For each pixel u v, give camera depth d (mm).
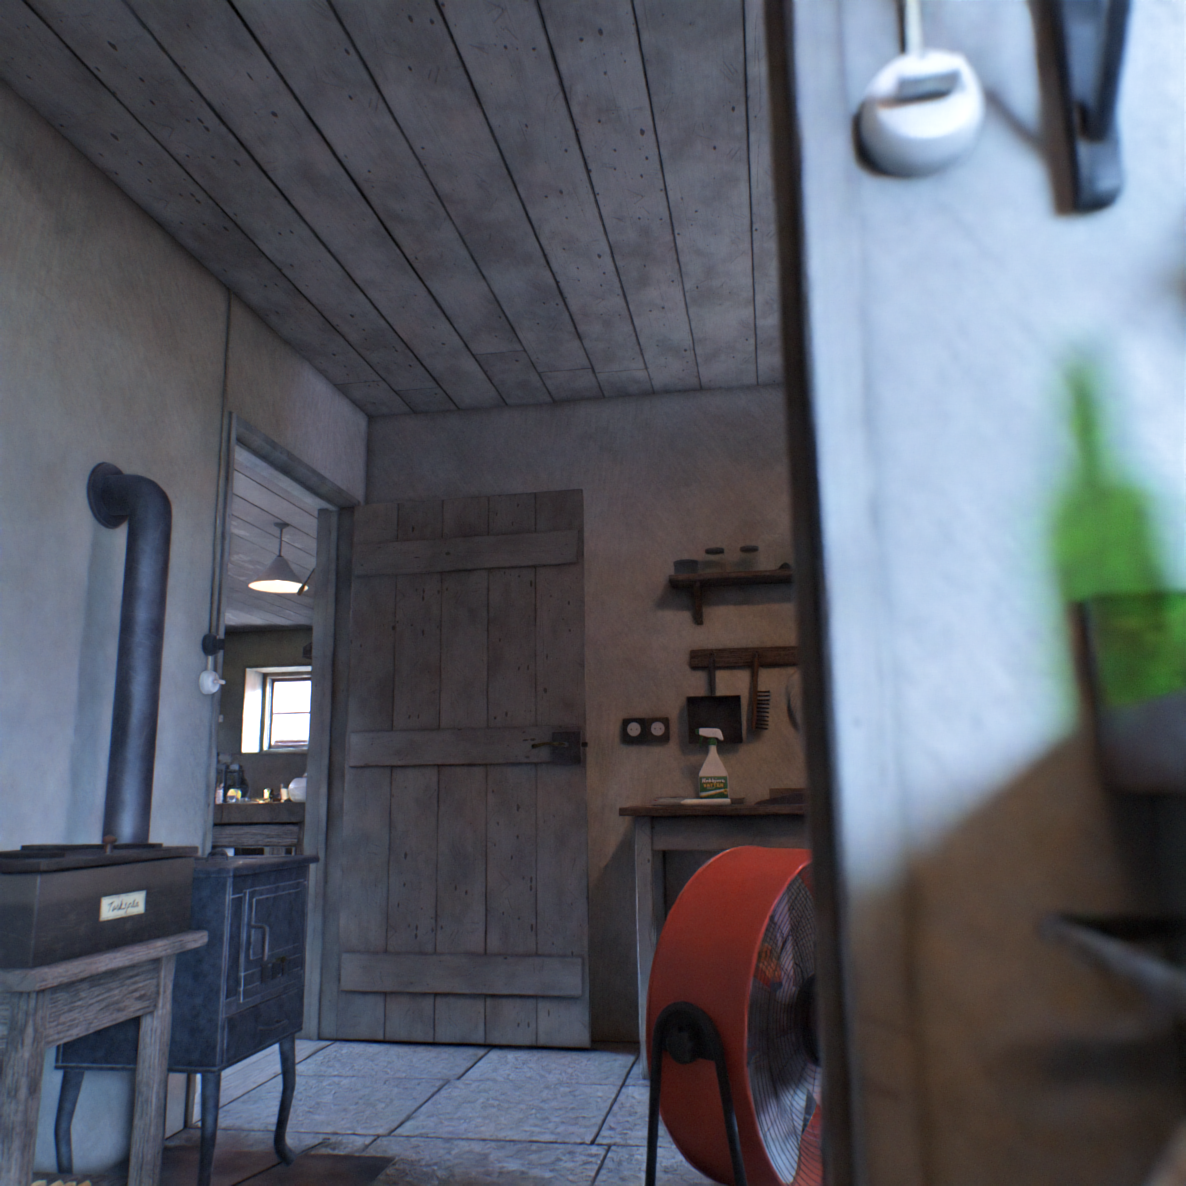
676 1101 1830
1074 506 544
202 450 2985
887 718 528
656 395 4060
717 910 1900
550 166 2585
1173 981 305
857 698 533
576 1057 3395
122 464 2608
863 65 617
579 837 3610
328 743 3894
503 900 3623
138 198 2701
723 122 2426
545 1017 3514
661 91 2316
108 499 2496
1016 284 574
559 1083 3105
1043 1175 486
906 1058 496
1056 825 515
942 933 515
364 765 3815
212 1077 2138
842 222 586
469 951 3613
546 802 3659
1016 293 573
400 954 3647
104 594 2512
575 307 3330
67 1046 2193
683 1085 1811
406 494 4166
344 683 3946
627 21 2108
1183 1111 482
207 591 2974
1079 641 530
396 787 3789
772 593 3822
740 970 1777
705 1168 1881
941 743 532
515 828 3664
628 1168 2387
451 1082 3124
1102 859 508
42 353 2339
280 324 3421
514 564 3846
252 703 9633
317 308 3313
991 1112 495
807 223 590
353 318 3385
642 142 2496
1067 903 507
